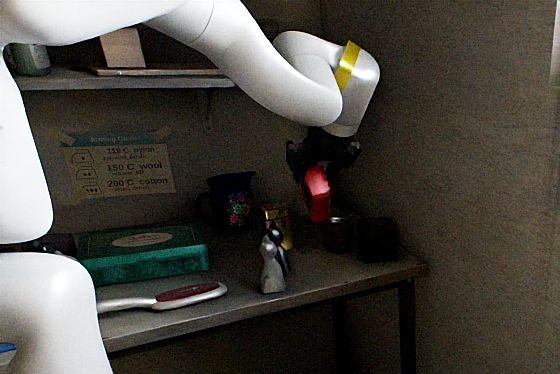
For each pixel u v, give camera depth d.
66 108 1.172
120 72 1.022
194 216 1.418
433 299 1.313
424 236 1.267
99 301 0.930
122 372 1.471
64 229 1.259
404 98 1.179
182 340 1.014
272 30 1.180
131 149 1.271
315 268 1.193
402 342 1.364
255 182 1.477
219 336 1.596
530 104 0.874
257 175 1.472
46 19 0.465
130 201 1.317
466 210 1.100
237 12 0.663
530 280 0.992
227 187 1.277
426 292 1.332
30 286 0.550
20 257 0.564
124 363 1.464
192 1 0.616
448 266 1.215
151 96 1.255
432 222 1.221
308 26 1.396
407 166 1.246
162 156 1.316
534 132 0.883
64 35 0.481
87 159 1.229
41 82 0.942
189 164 1.361
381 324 1.617
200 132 1.347
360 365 1.863
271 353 1.724
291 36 0.781
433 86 1.079
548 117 0.850
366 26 1.230
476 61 0.954
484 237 1.074
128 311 0.984
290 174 1.427
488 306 1.127
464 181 1.079
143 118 1.263
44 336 0.566
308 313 1.746
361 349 1.813
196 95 1.309
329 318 1.803
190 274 1.127
